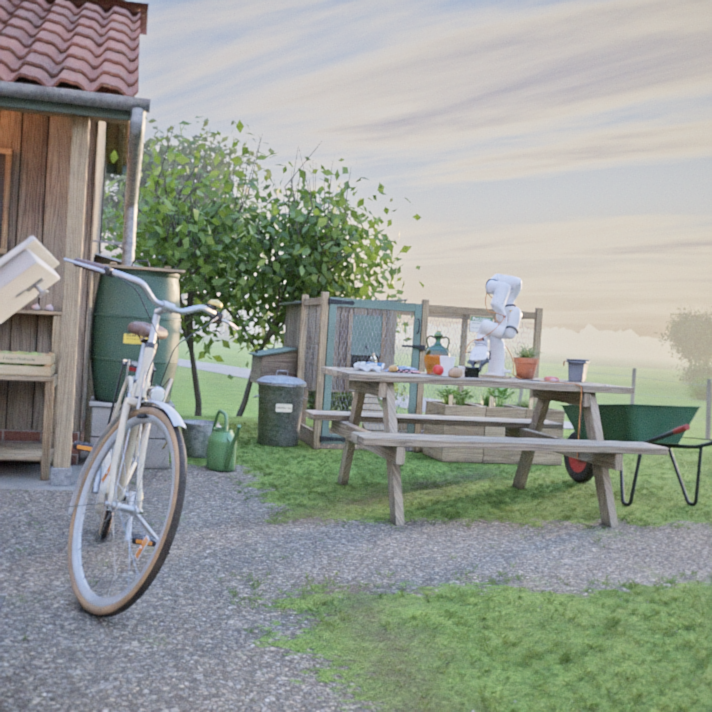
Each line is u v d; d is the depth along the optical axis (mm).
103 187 8674
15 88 4916
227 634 2895
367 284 11231
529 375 5728
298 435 7836
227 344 10265
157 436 6088
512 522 5021
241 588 3418
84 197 5250
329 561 3905
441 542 4412
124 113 5172
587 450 4912
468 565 3989
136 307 5951
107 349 5968
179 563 3720
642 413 5816
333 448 7756
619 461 4967
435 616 3221
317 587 3495
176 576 3526
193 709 2313
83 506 3285
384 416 5061
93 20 6761
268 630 2959
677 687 2678
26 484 5226
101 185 8123
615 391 5363
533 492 6102
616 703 2502
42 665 2542
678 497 6278
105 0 7391
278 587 3462
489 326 5453
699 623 3307
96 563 3641
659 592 3736
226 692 2434
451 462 7361
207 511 4787
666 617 3386
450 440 4725
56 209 5942
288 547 4114
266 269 10300
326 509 5061
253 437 8110
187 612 3092
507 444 4799
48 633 2795
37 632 2805
